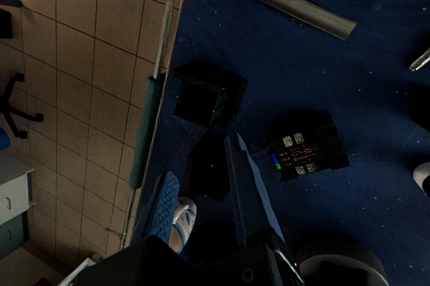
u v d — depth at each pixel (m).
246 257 0.069
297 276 0.081
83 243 2.189
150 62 1.304
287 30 0.342
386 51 0.310
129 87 1.411
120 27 1.297
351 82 0.335
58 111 1.707
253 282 0.062
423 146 0.330
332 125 0.325
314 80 0.351
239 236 0.090
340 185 0.390
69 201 2.042
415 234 0.373
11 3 1.436
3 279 2.209
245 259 0.068
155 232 0.132
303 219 0.436
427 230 0.365
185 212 0.462
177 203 0.475
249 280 0.062
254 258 0.067
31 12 1.487
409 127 0.329
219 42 0.383
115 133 1.579
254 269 0.064
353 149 0.364
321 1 0.317
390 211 0.375
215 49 0.389
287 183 0.423
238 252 0.072
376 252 0.406
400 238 0.384
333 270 0.392
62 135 1.781
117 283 0.058
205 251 0.477
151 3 1.188
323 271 0.392
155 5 1.184
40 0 1.431
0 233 2.169
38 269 2.366
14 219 2.242
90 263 2.030
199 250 0.504
